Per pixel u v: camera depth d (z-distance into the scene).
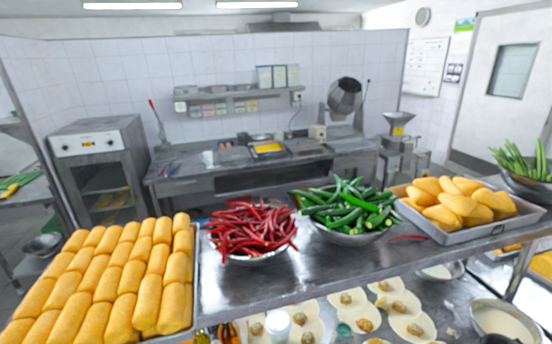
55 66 2.228
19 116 1.742
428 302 1.064
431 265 0.646
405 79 4.717
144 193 2.275
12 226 3.204
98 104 2.426
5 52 1.684
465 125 3.683
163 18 4.851
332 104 2.609
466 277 1.161
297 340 0.947
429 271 1.176
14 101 1.705
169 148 2.714
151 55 2.386
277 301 0.555
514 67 3.054
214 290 0.574
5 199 1.970
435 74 4.087
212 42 2.472
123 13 4.313
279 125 2.955
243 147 2.570
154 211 2.514
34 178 2.319
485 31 3.249
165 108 2.586
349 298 1.074
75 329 0.432
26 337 0.422
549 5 2.628
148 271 0.542
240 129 2.859
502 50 3.153
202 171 2.240
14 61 1.753
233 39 2.508
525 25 2.849
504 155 0.899
